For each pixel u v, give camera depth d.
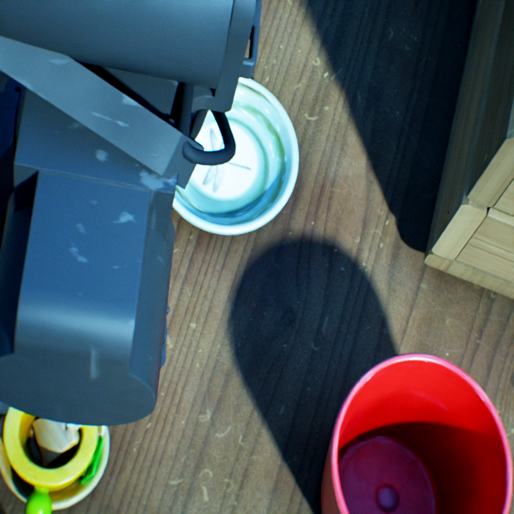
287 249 0.829
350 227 0.843
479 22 0.862
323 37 0.884
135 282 0.381
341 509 0.683
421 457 0.792
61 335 0.376
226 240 0.822
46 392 0.410
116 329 0.377
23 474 0.712
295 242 0.832
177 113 0.403
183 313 0.801
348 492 0.778
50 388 0.406
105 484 0.758
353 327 0.821
